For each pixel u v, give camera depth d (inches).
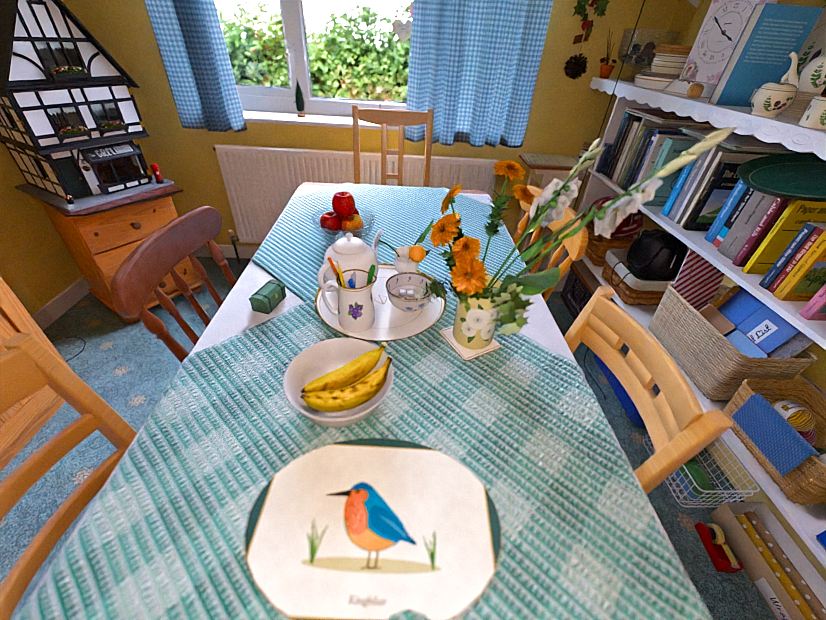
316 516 20.08
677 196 55.11
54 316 74.63
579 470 23.31
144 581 17.45
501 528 20.18
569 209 45.97
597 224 24.26
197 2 64.11
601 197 79.51
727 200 47.96
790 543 45.91
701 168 50.86
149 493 20.65
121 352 69.04
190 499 20.52
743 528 47.58
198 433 23.77
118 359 67.62
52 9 51.97
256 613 16.74
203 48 66.80
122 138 64.25
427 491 21.54
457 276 26.38
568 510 21.27
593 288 76.61
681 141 54.63
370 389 24.82
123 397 61.05
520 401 27.43
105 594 16.99
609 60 73.99
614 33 71.28
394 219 52.17
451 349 31.48
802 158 43.25
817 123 35.39
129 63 71.94
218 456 22.61
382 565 18.44
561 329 82.48
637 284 61.66
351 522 19.95
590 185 77.80
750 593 44.09
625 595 18.15
